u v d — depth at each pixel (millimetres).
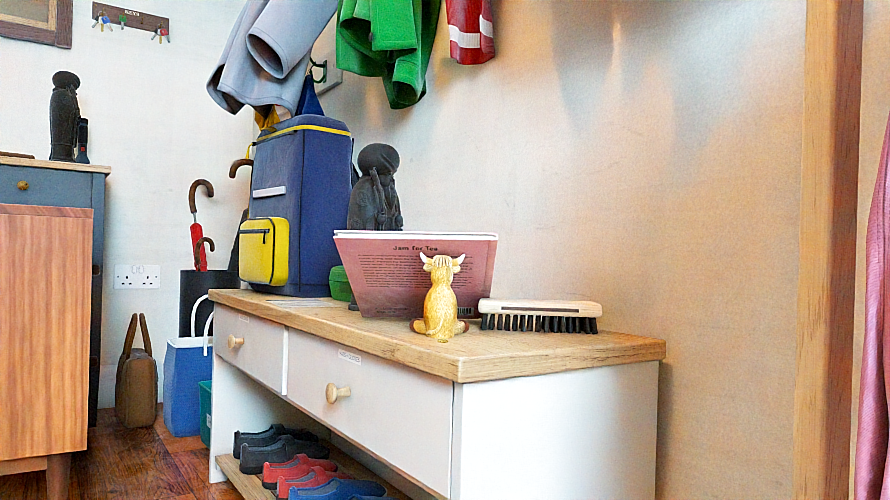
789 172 649
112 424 1861
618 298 837
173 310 2180
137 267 2104
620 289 835
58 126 1773
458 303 851
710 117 728
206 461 1561
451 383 600
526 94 1007
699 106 740
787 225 650
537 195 979
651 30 802
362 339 740
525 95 1009
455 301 706
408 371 670
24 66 1919
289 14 1172
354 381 783
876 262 301
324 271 1251
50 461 1135
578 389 672
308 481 1176
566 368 646
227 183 2278
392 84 1180
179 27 2174
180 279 2047
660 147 786
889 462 287
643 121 809
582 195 897
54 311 1104
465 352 599
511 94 1040
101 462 1532
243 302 1177
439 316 691
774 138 663
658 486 776
